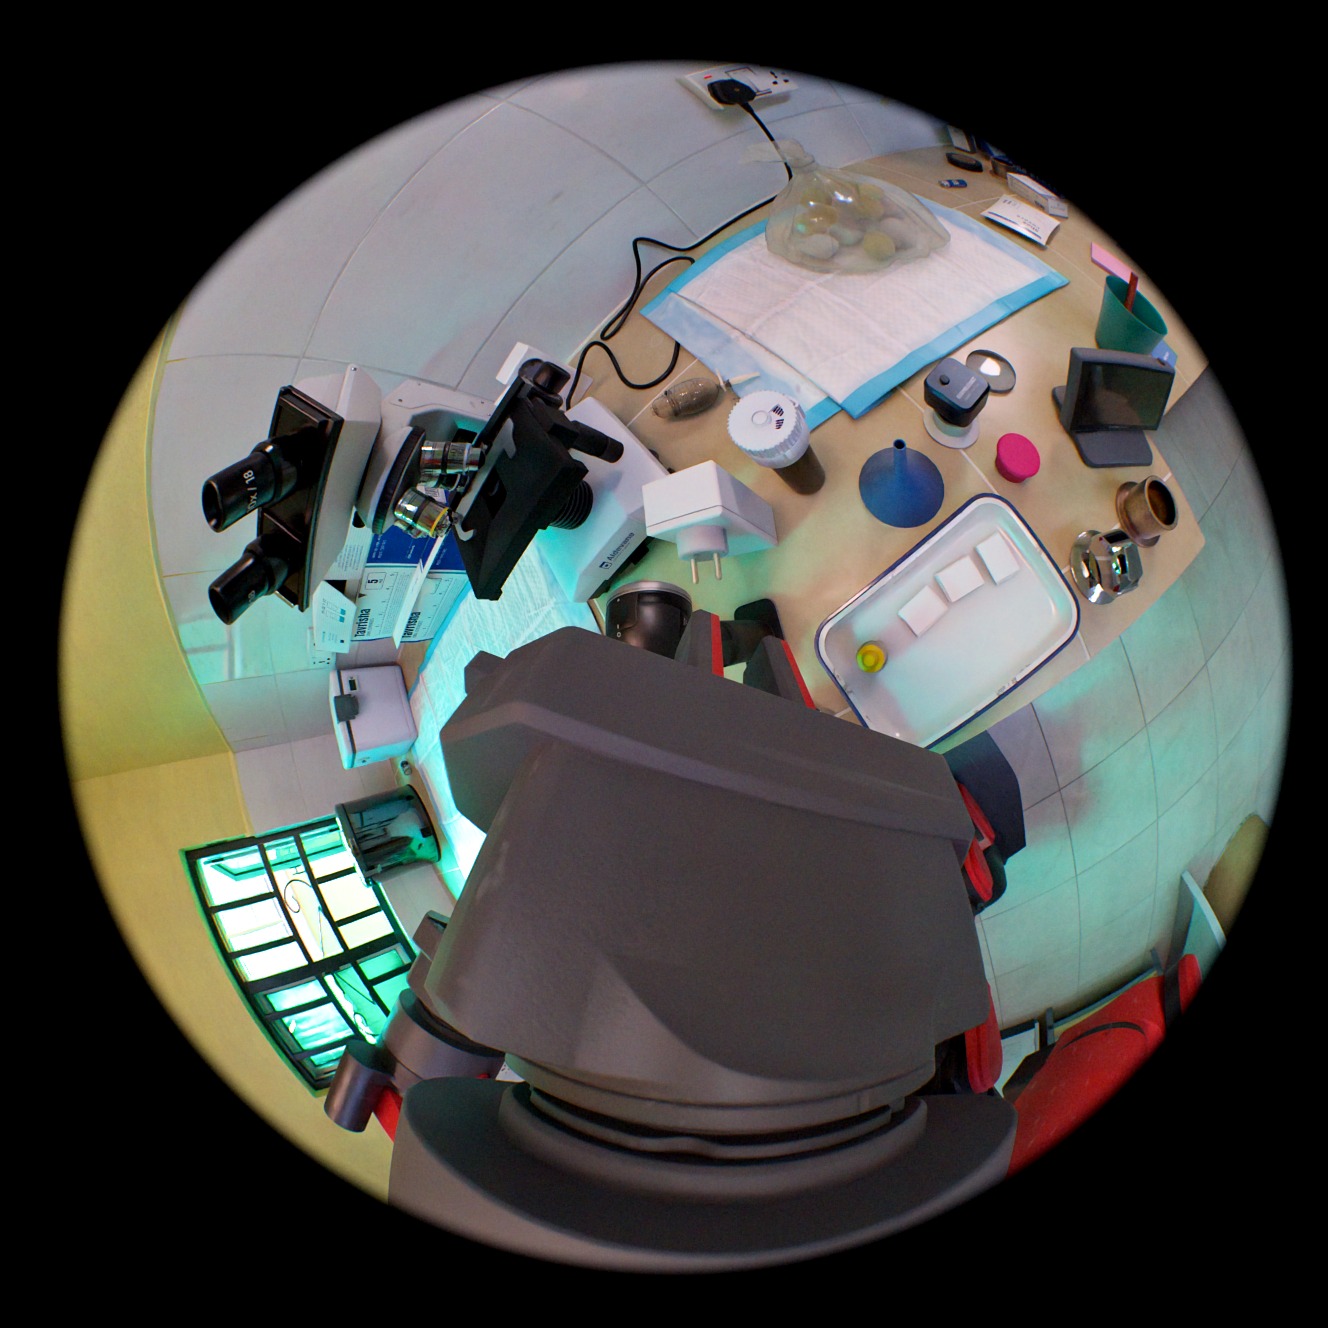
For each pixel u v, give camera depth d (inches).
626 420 15.62
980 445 8.20
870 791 2.27
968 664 9.58
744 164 6.01
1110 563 5.21
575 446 10.41
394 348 10.62
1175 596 15.65
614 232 9.89
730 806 1.97
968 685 9.63
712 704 2.45
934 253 5.90
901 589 10.56
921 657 10.44
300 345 6.44
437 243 6.40
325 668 28.81
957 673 9.82
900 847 2.06
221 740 22.62
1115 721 23.53
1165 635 17.59
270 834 26.94
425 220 4.72
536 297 12.35
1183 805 13.54
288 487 3.84
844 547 11.47
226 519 2.64
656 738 2.06
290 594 5.99
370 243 4.14
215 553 10.76
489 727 1.99
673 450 14.49
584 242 10.00
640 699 2.26
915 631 10.25
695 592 14.75
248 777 26.23
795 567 12.49
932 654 10.23
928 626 10.05
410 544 19.33
